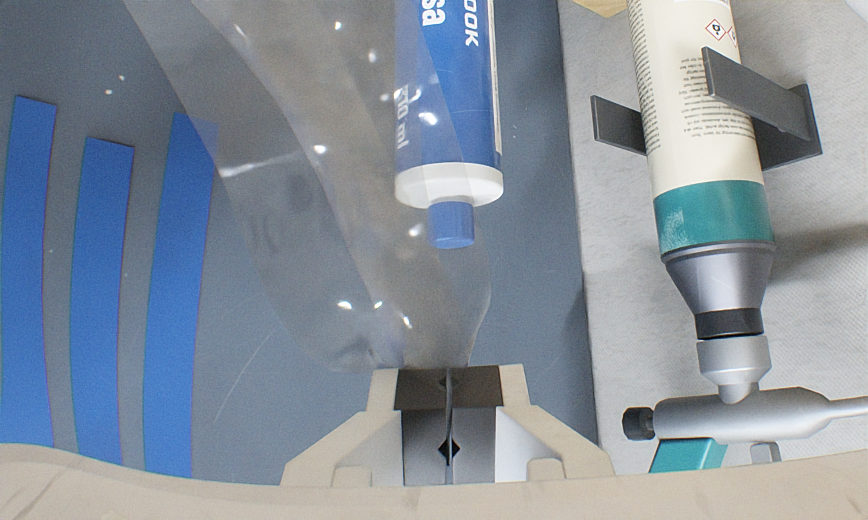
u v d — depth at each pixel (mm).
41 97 321
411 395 133
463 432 131
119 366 313
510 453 128
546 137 591
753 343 378
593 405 536
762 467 102
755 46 511
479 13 348
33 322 284
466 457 132
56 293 300
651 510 92
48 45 330
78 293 309
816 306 442
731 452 459
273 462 354
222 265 368
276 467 354
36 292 291
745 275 385
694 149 404
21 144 305
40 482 80
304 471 108
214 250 367
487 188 324
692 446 384
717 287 385
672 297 515
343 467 109
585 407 529
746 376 376
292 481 105
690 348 497
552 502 93
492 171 323
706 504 93
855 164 443
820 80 471
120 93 354
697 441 384
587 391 536
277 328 379
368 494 94
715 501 94
